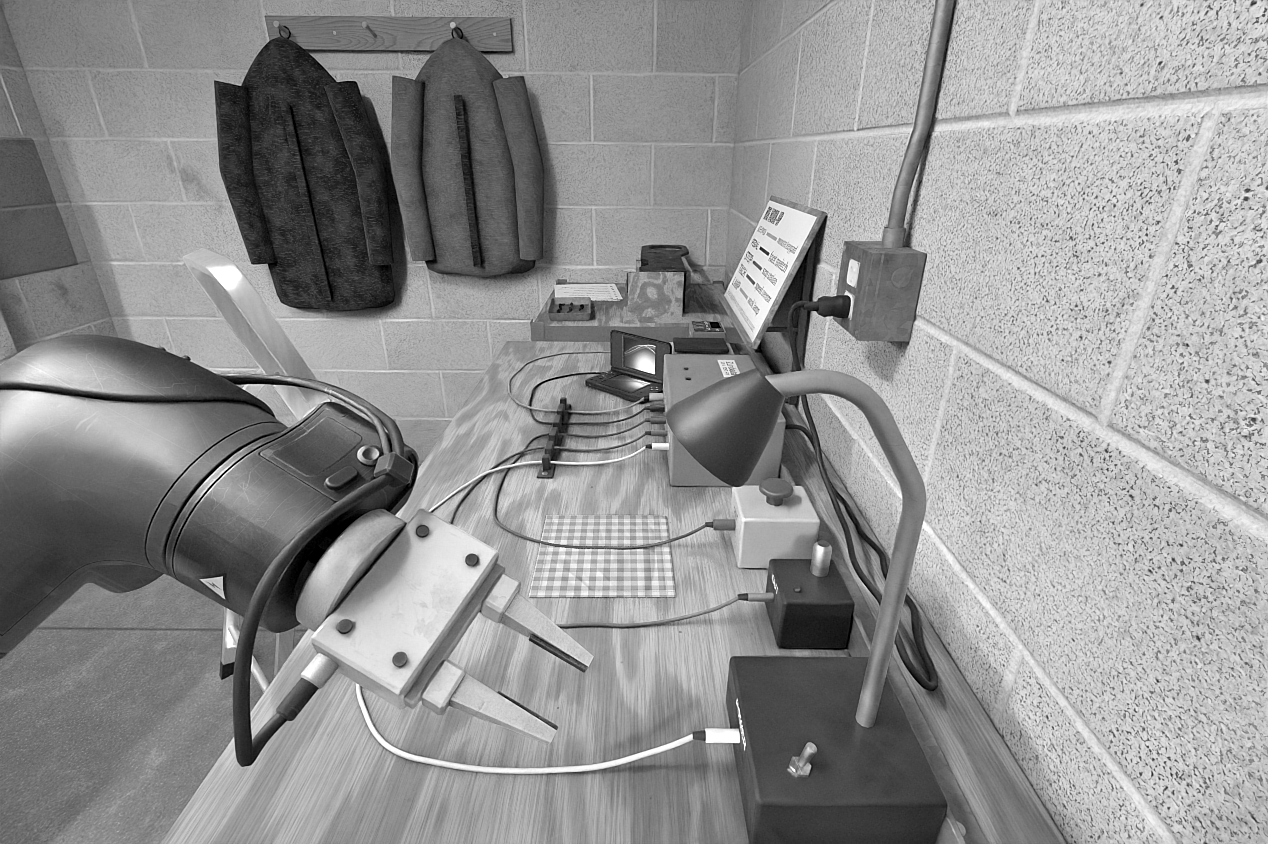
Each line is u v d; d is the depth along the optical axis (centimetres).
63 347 27.3
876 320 69.7
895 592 40.1
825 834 41.2
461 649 59.2
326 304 213.1
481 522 79.5
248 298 115.3
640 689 55.0
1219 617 33.1
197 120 198.2
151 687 164.0
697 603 65.5
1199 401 34.5
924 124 65.2
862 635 55.9
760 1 158.9
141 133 199.9
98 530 25.5
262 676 148.0
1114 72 40.8
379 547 27.6
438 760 48.0
